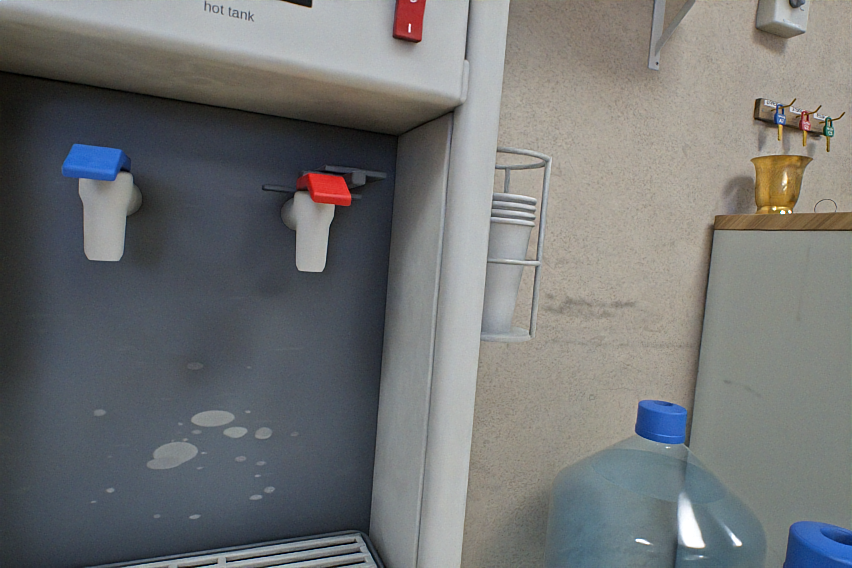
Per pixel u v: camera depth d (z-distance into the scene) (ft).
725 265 3.006
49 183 1.109
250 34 0.874
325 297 1.357
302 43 0.907
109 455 1.201
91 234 0.949
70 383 1.158
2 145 1.072
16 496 1.140
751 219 2.862
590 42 2.675
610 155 2.791
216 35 0.855
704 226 3.104
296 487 1.376
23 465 1.139
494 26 1.043
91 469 1.190
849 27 3.433
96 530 1.205
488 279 1.320
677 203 3.006
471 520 2.675
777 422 2.700
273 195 1.284
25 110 1.081
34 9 0.763
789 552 1.296
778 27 3.066
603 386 2.925
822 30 3.336
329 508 1.416
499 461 2.706
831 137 3.469
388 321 1.389
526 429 2.752
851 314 2.417
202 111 1.207
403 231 1.316
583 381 2.867
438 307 1.110
